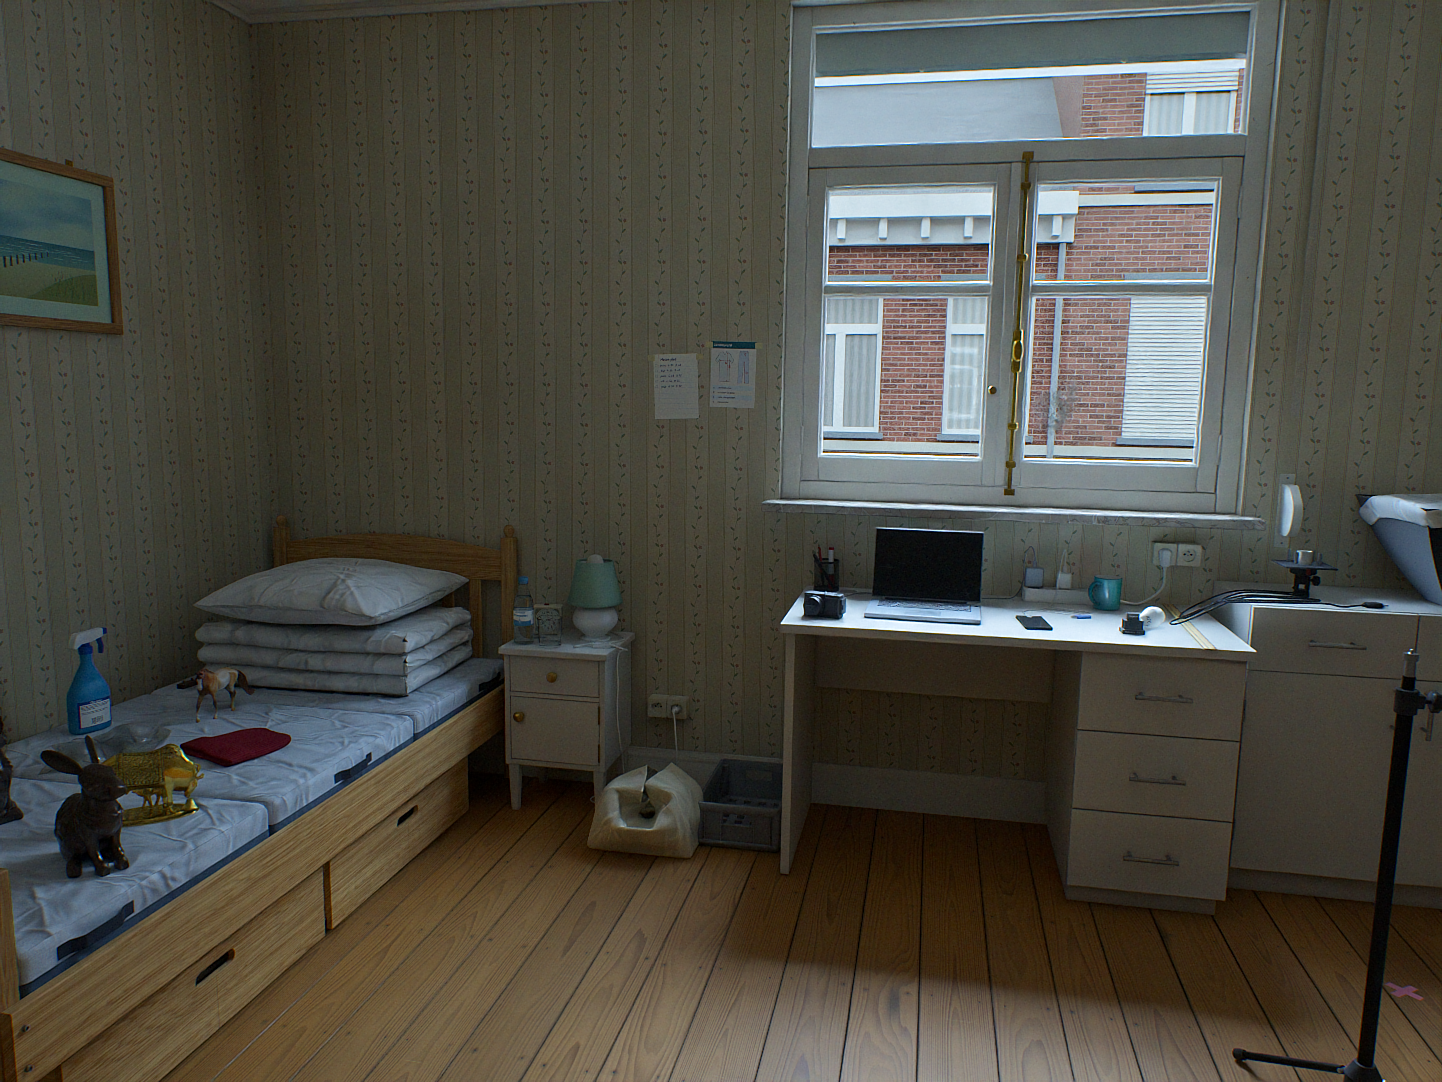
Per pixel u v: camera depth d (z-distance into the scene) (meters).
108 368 2.992
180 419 3.287
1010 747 3.343
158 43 3.126
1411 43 2.855
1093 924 2.704
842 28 3.210
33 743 2.645
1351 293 2.968
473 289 3.493
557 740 3.312
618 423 3.456
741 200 3.275
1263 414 3.058
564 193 3.386
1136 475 3.201
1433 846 2.752
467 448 3.576
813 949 2.559
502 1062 2.107
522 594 3.610
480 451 3.568
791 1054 2.148
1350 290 2.968
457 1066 2.093
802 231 3.300
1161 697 2.626
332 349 3.627
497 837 3.176
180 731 2.755
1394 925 2.724
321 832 2.428
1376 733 2.741
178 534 3.301
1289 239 2.981
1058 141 3.114
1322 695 2.755
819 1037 2.207
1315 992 2.406
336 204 3.550
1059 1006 2.335
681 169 3.300
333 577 3.114
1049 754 3.261
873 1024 2.256
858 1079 2.072
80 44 2.846
